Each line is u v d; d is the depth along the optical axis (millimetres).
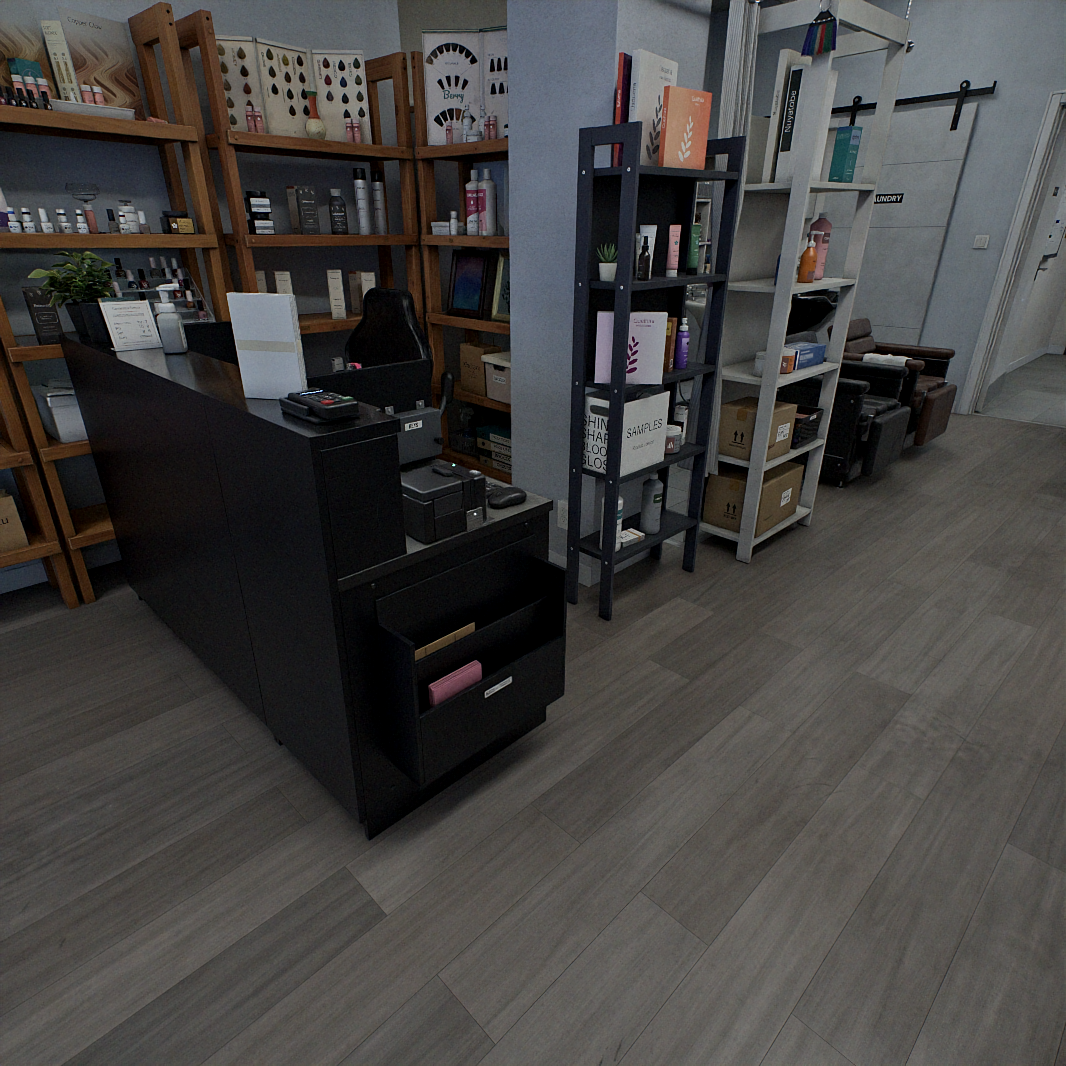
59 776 1941
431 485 1559
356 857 1684
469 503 1628
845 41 2814
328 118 3012
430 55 3003
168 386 1755
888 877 1644
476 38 2968
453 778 1892
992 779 1933
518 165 2552
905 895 1602
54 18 2508
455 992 1397
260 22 2947
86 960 1469
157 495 2121
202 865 1670
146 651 2491
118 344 2100
